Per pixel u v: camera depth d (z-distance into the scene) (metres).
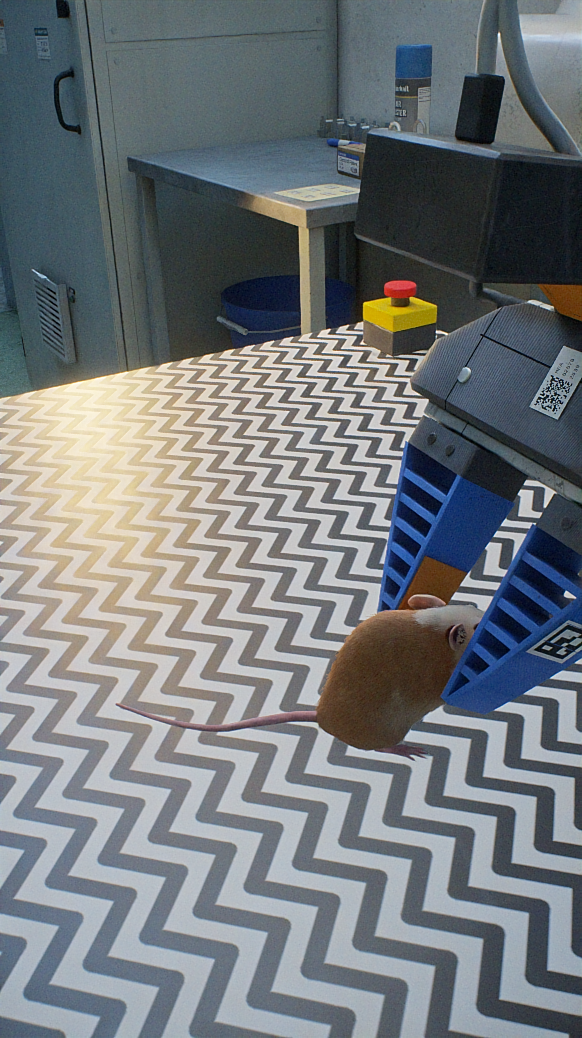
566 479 0.329
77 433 1.061
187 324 2.308
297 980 0.471
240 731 0.629
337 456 0.990
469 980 0.468
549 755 0.601
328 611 0.746
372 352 1.264
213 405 1.121
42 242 2.511
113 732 0.632
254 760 0.605
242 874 0.528
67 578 0.800
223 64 2.108
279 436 1.038
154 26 2.004
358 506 0.894
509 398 0.339
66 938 0.496
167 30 2.020
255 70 2.149
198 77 2.091
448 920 0.498
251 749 0.614
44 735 0.631
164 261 2.216
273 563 0.811
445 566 0.366
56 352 2.572
